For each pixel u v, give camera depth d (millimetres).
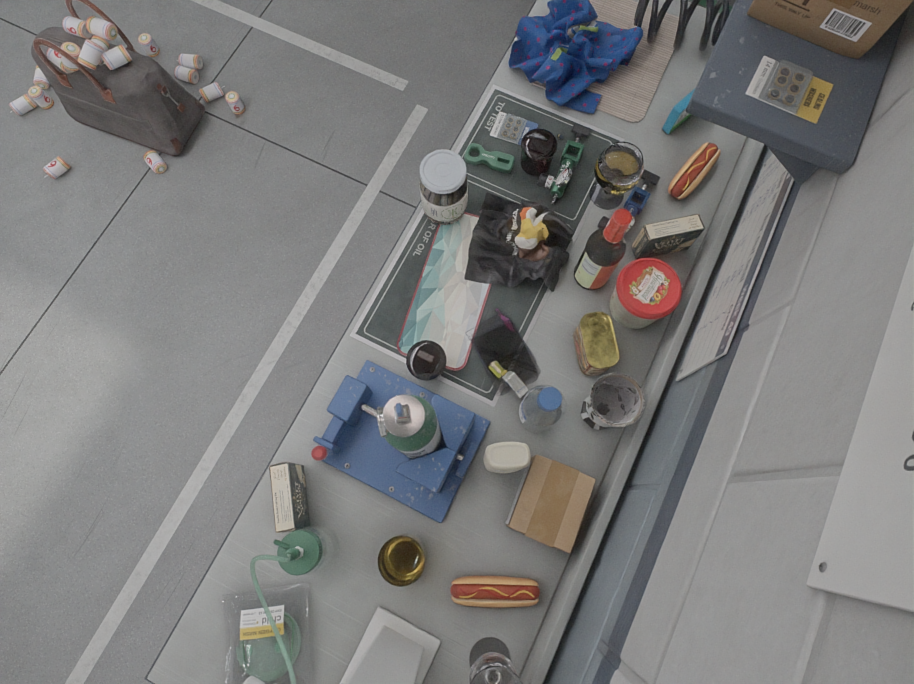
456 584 991
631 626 691
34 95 2264
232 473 1946
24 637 1813
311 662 983
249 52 2407
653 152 1246
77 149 2286
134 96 1995
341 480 1064
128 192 2233
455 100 2339
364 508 1050
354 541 1035
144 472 1948
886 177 591
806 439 505
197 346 2066
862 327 501
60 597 1844
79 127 2313
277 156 2273
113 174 2255
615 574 845
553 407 922
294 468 1009
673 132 1260
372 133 2299
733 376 750
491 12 2457
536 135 1170
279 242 2174
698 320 1063
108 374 2040
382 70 2379
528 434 1085
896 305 453
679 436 853
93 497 1927
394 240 2174
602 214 1207
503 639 991
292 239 2177
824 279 621
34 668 1790
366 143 2287
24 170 2261
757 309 783
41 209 2215
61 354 2060
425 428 832
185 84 2366
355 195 2226
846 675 341
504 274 1164
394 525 1042
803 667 380
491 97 1285
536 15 1346
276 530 957
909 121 600
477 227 1142
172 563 1870
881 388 422
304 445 1081
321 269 2143
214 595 1012
